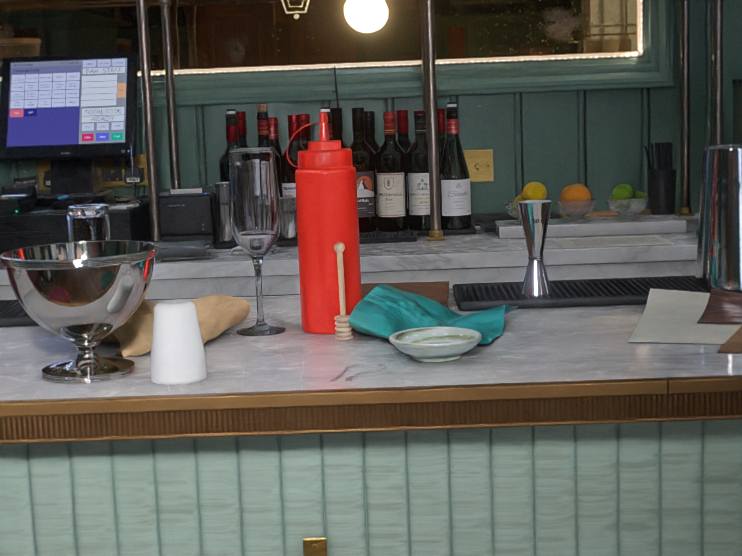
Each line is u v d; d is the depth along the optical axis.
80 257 1.423
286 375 1.322
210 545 1.332
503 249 3.010
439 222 3.225
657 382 1.234
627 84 3.558
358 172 3.324
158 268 2.986
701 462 1.316
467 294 1.758
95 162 3.439
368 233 3.334
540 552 1.329
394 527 1.326
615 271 2.984
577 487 1.321
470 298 1.701
